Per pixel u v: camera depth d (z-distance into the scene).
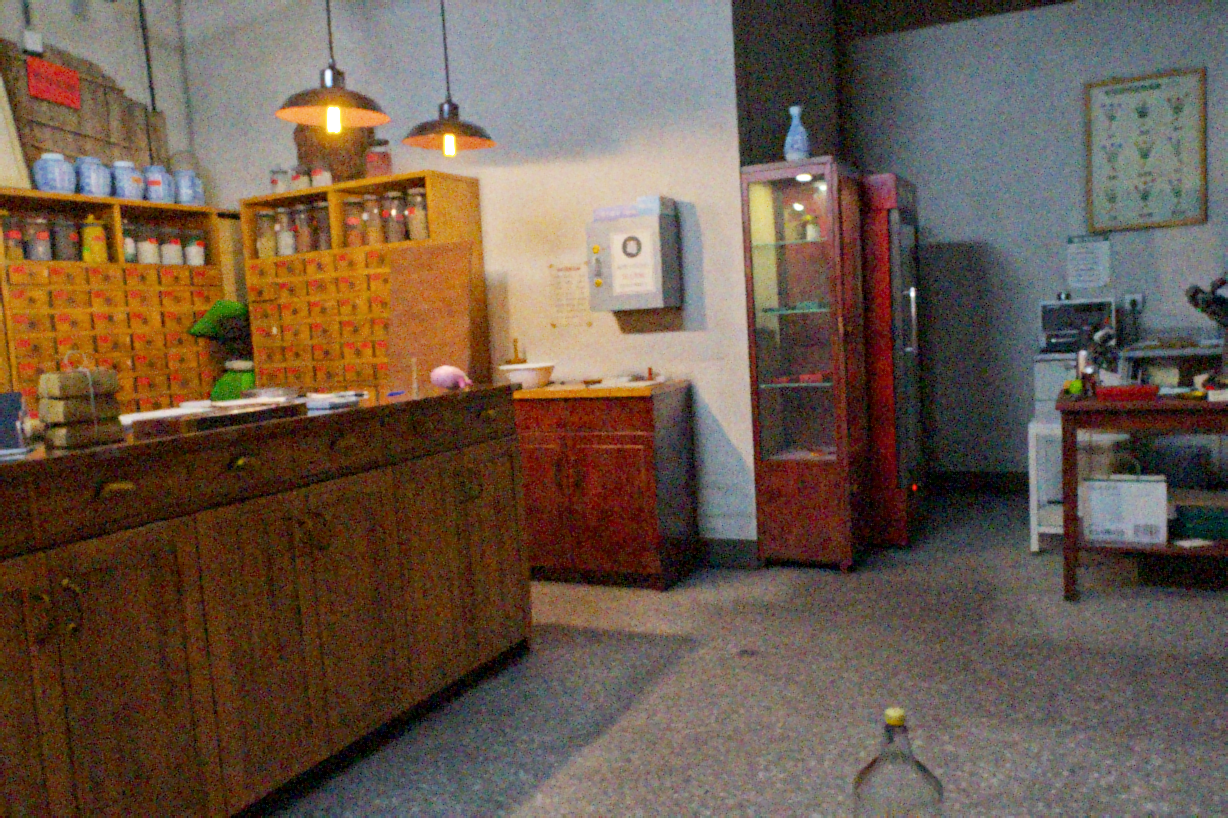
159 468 2.104
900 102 5.752
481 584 3.161
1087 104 5.299
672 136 4.338
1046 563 4.207
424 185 4.762
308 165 5.050
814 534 4.267
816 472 4.232
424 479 2.907
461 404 3.114
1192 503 4.095
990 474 5.759
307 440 2.503
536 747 2.679
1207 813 2.124
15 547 1.817
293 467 2.458
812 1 5.380
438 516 2.966
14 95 4.665
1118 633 3.288
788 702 2.883
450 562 3.018
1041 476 4.708
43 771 1.840
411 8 4.873
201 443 2.169
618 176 4.475
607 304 4.326
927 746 2.539
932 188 5.726
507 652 3.390
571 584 4.340
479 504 3.164
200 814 2.159
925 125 5.704
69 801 1.882
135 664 2.022
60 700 1.869
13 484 1.816
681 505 4.312
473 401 3.174
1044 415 4.582
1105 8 5.230
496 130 4.733
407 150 4.978
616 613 3.868
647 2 4.319
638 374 4.459
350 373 4.780
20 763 1.800
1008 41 5.459
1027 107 5.454
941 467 5.881
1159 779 2.287
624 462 4.115
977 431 5.767
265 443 2.375
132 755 2.012
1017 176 5.517
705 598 4.000
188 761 2.137
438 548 2.964
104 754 1.955
